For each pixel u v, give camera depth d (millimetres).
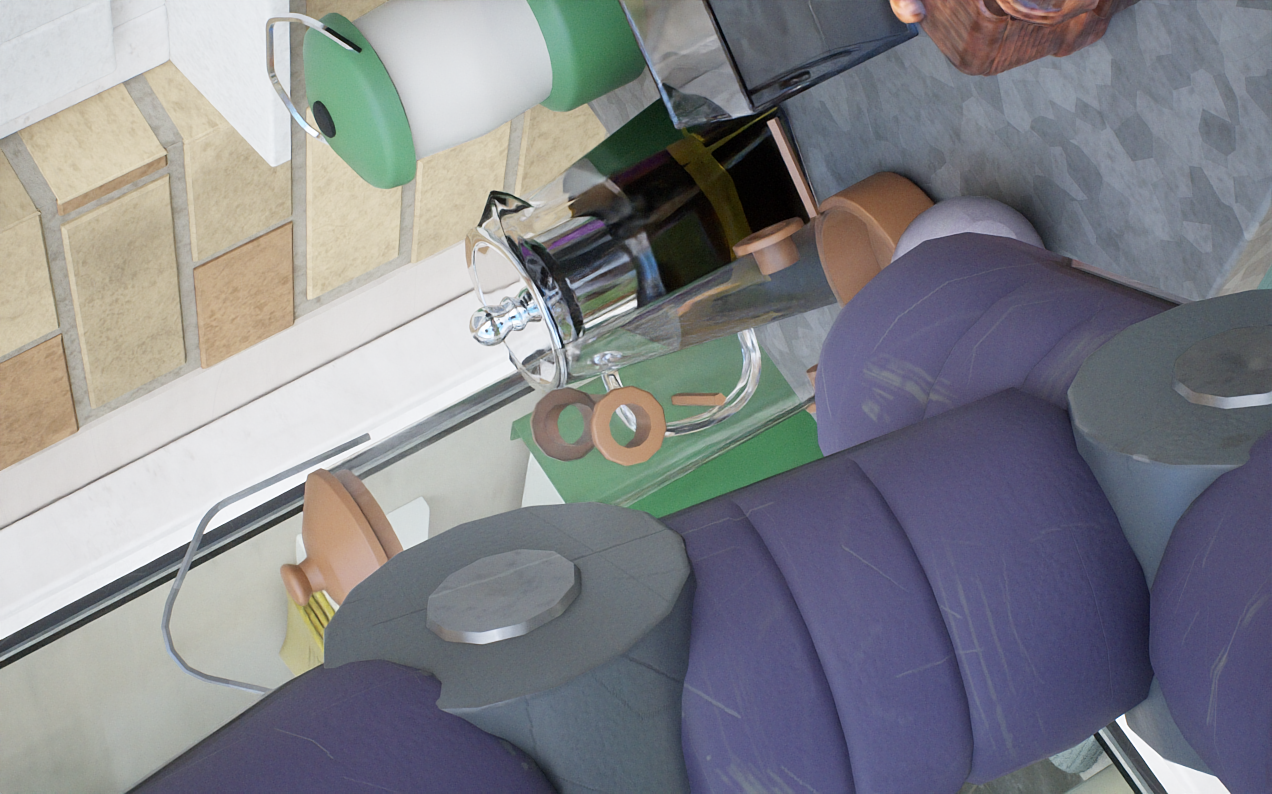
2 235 1352
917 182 1053
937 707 130
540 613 129
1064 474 133
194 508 1642
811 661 129
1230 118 841
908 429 140
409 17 1175
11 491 1594
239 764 122
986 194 1008
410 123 1171
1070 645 132
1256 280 915
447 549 138
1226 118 843
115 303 1478
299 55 1381
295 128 1442
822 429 158
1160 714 137
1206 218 881
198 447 1661
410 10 1178
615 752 126
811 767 129
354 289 1649
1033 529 131
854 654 129
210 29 1329
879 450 138
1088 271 153
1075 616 131
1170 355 138
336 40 1155
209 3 1309
